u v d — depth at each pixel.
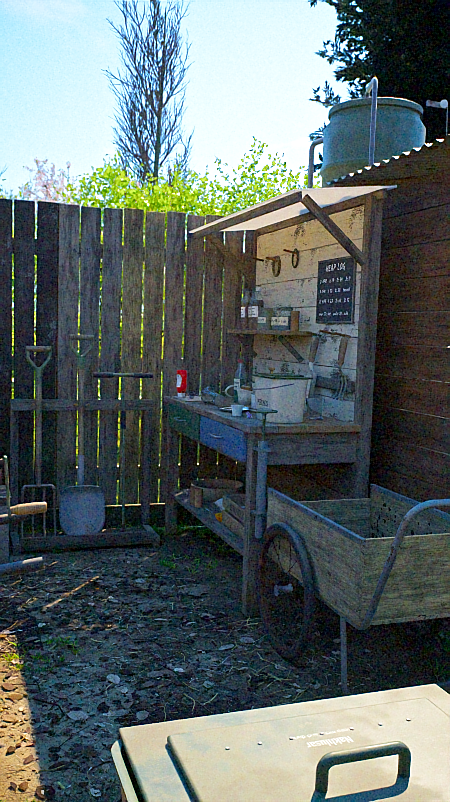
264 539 2.965
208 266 4.534
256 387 3.362
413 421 3.325
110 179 7.065
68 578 3.637
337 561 2.485
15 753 2.131
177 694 2.496
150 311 4.446
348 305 3.371
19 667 2.674
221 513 3.782
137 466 4.514
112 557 3.990
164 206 6.839
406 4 15.167
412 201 3.333
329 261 3.546
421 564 2.415
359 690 2.586
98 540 4.093
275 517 2.977
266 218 3.967
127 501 4.516
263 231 4.410
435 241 3.183
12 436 4.137
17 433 4.144
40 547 3.994
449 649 2.919
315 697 2.509
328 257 3.578
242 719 0.953
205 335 4.571
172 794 0.794
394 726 0.928
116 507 4.496
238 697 2.505
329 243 3.569
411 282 3.340
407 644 2.985
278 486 4.145
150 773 0.830
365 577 2.352
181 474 4.610
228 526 3.610
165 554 4.080
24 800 1.923
